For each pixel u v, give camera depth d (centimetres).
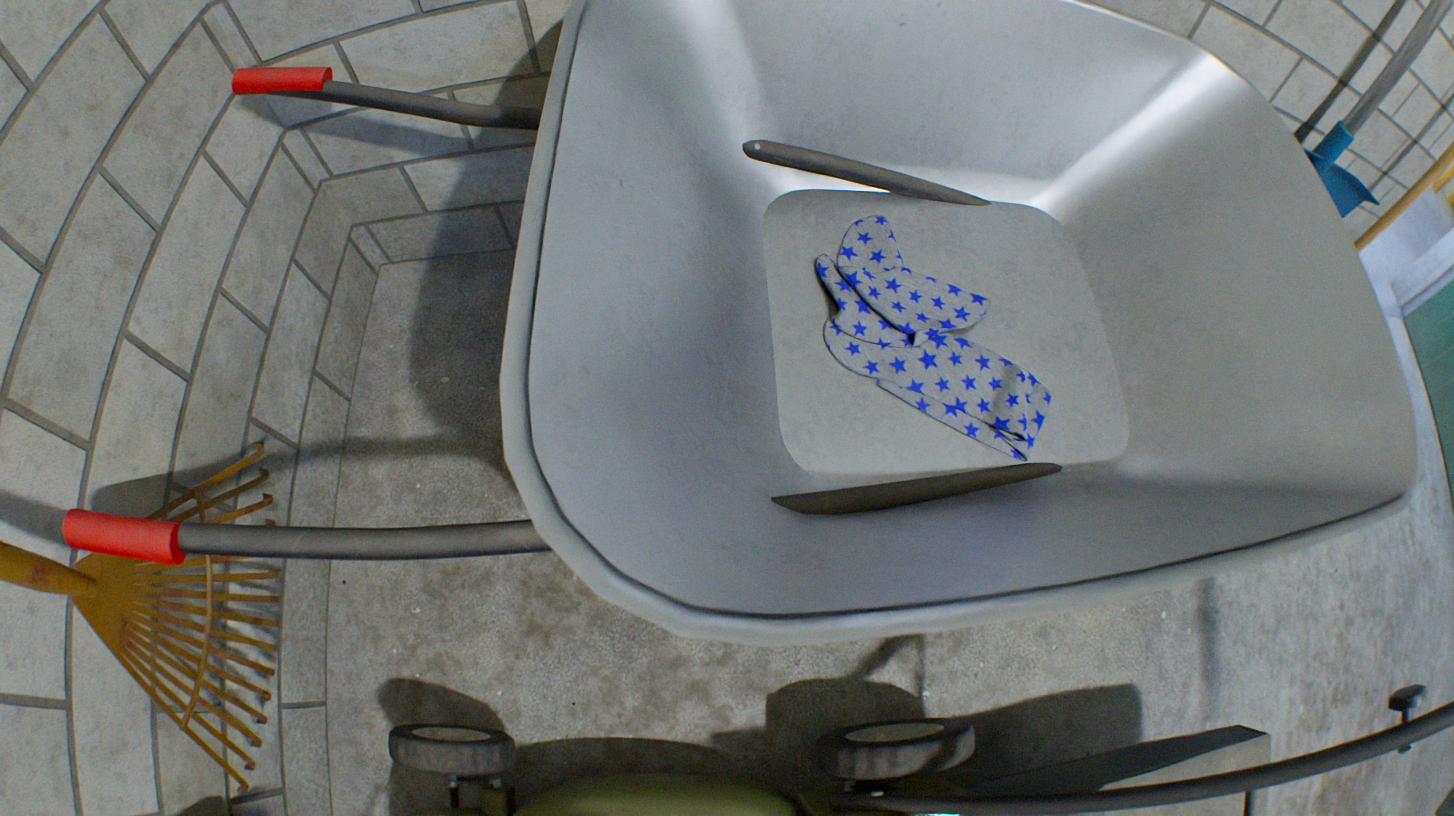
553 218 35.0
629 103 46.5
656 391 41.6
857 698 76.6
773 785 72.6
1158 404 53.1
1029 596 26.5
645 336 41.7
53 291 30.7
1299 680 70.2
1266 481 40.2
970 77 54.9
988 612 26.2
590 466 32.5
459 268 100.9
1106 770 52.4
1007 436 53.7
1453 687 57.4
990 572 30.1
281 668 65.6
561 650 79.3
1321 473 36.0
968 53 52.8
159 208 44.5
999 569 30.4
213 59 47.3
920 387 55.7
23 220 25.3
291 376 74.6
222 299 58.1
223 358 59.0
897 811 52.3
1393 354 31.8
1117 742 71.3
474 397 92.3
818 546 38.6
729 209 60.3
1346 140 46.7
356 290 93.2
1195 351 50.9
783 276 60.4
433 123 71.9
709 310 51.6
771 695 77.0
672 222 48.9
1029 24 49.2
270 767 57.6
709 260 53.8
